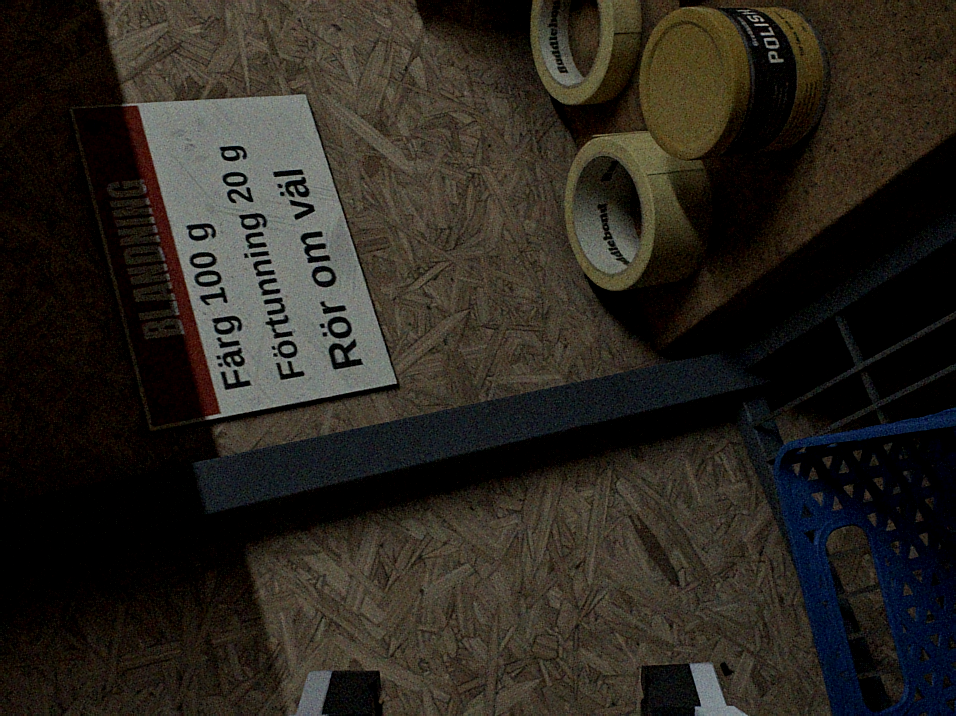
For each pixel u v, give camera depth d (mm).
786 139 595
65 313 607
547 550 670
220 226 659
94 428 590
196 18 715
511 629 641
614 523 696
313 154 705
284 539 608
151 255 635
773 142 593
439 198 738
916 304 886
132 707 545
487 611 639
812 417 796
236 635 578
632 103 732
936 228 586
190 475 566
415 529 641
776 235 635
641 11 708
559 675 642
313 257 677
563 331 737
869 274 632
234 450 616
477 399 691
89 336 608
